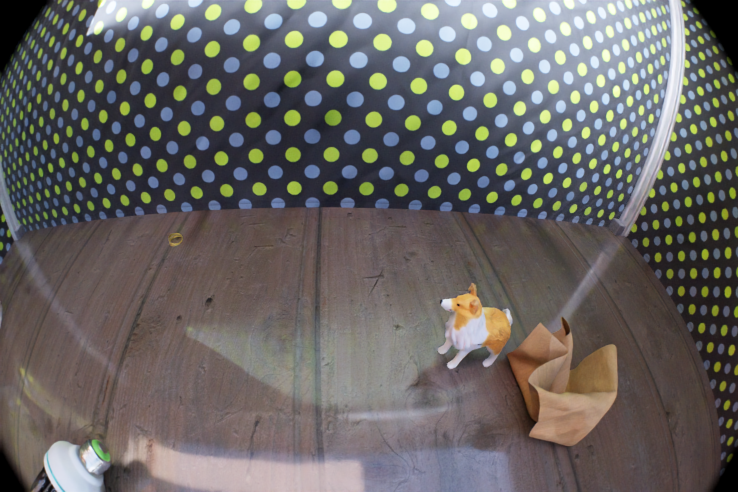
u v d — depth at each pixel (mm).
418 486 160
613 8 167
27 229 285
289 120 306
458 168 373
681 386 191
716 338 185
